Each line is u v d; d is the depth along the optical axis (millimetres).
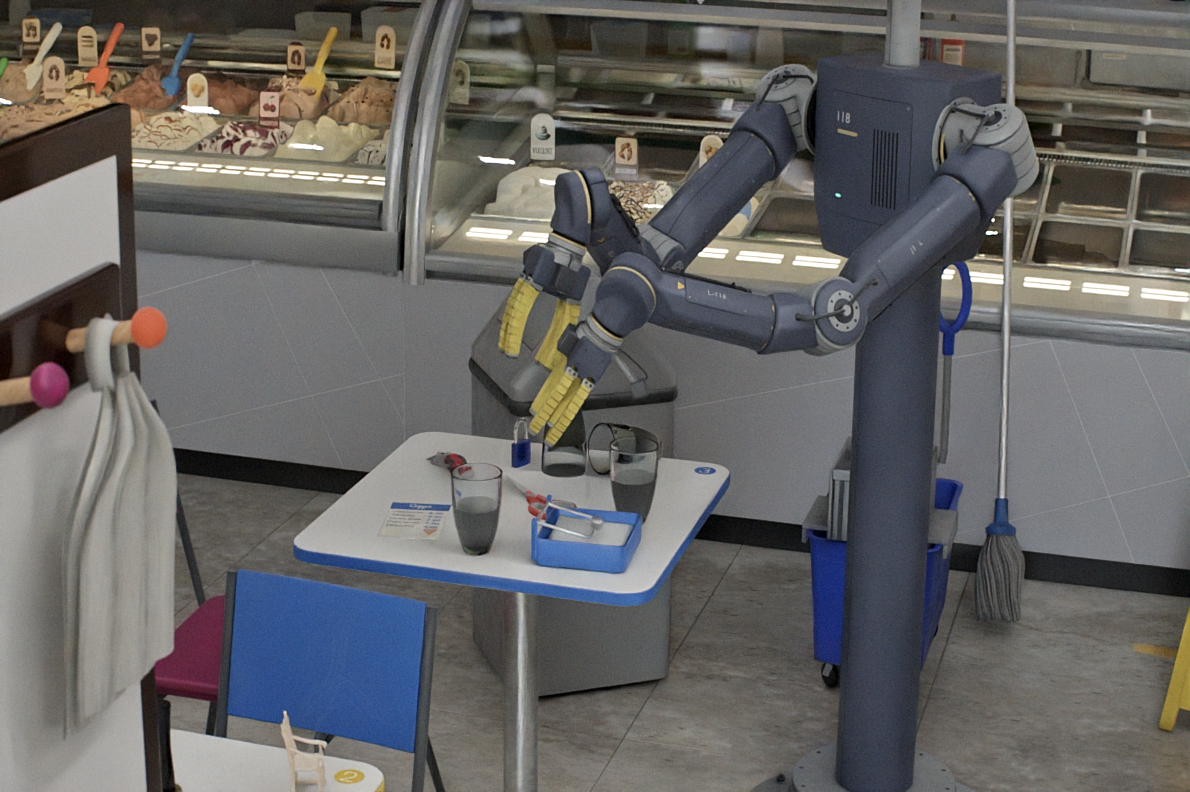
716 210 3714
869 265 3382
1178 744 4539
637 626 4750
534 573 3312
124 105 1798
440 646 4987
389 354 5704
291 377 5805
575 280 3322
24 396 1538
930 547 4825
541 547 3326
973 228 3497
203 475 6029
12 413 1626
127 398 1699
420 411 5718
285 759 2716
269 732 4552
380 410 5751
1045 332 5213
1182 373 5109
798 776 4082
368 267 5640
